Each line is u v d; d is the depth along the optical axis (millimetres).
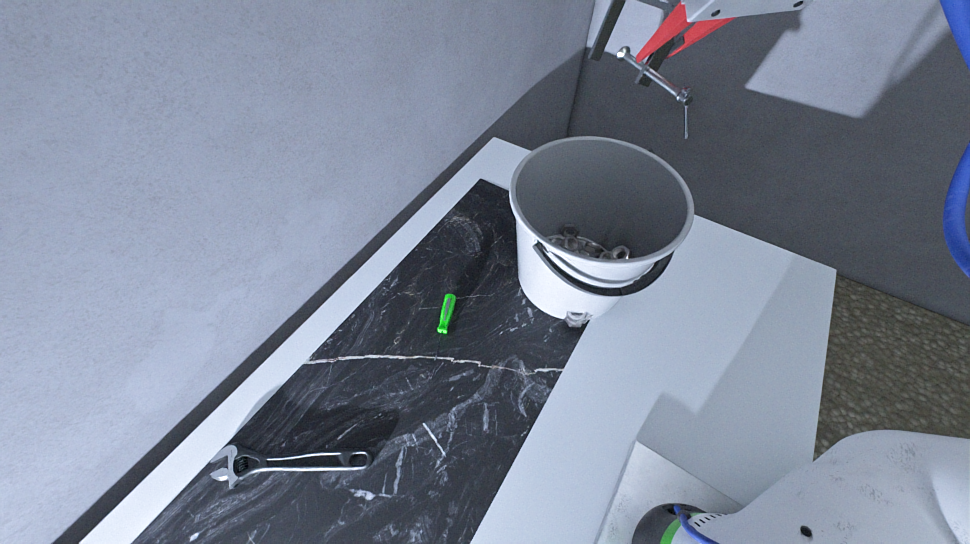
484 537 498
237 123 486
